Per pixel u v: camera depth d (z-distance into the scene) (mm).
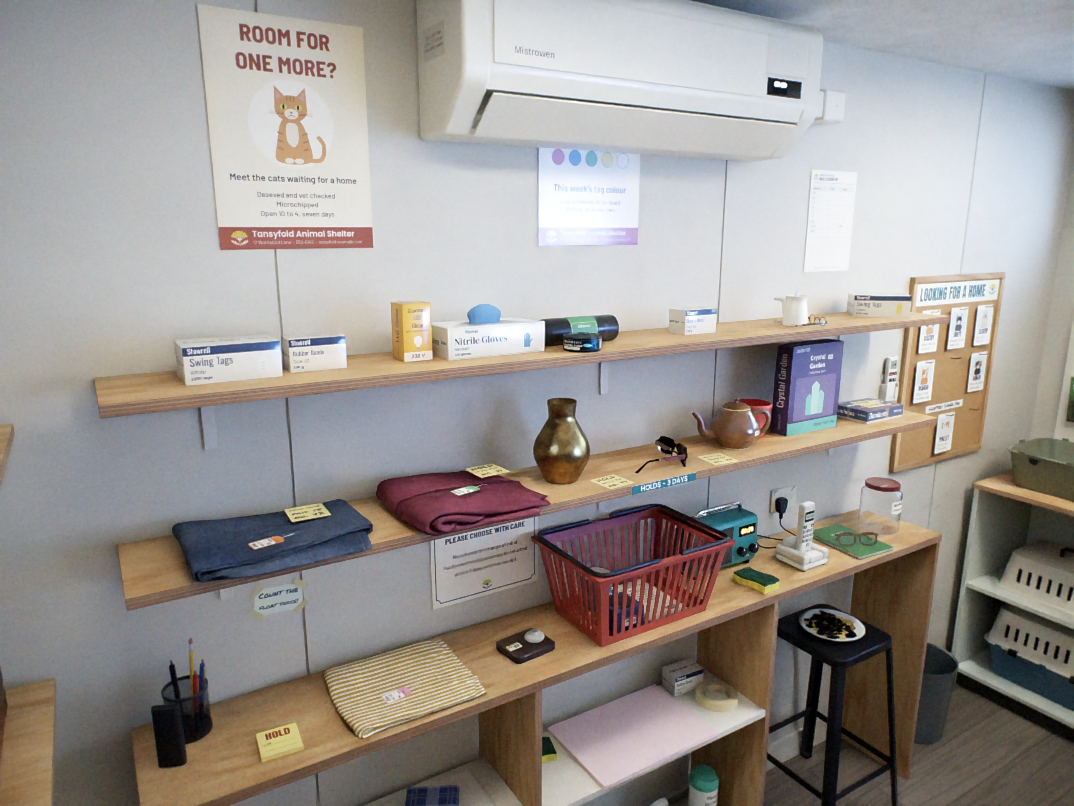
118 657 1437
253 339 1329
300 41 1392
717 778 2197
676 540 2010
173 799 1279
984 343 2823
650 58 1551
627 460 1904
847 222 2307
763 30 1703
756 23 1692
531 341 1587
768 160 2084
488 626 1838
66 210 1256
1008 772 2635
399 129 1524
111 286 1311
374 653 1730
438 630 1811
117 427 1359
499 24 1364
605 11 1474
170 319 1371
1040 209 2895
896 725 2605
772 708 2603
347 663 1646
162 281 1352
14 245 1228
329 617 1653
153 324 1358
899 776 2616
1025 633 2934
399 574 1725
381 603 1715
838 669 2174
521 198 1702
